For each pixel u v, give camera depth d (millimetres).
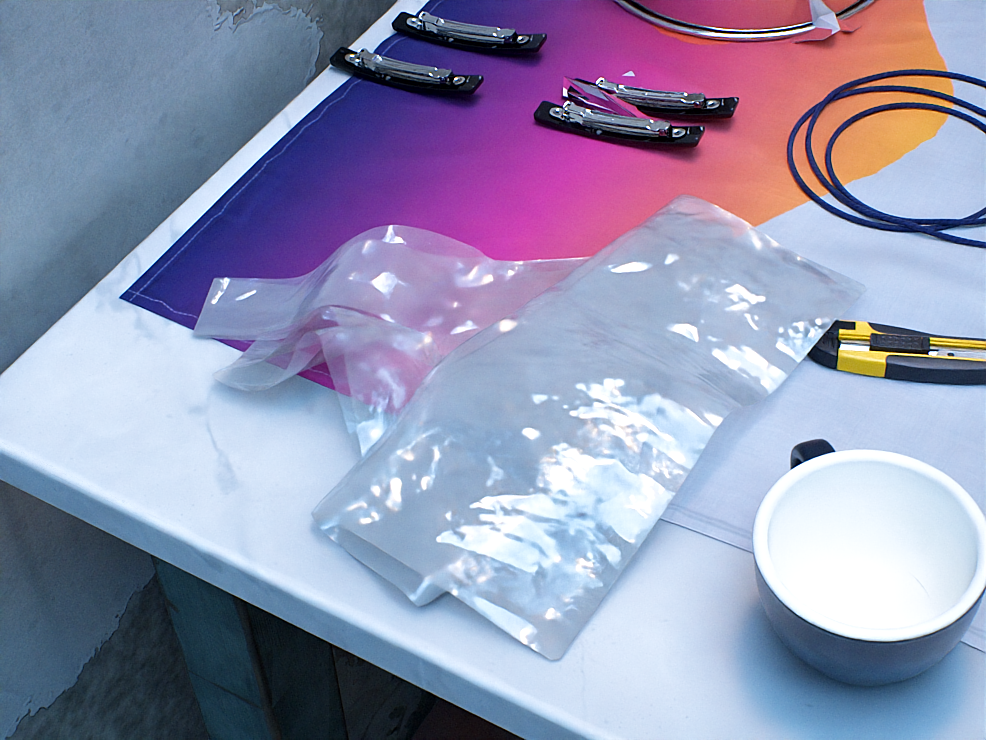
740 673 720
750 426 813
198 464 817
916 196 919
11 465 835
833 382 830
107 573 1068
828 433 808
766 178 936
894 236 898
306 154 972
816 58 1007
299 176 959
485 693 728
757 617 739
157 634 1144
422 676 748
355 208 937
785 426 812
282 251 917
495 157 961
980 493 778
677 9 1022
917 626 655
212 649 1000
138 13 913
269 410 839
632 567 761
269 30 1021
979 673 714
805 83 992
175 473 814
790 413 818
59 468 820
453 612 750
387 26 1054
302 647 1025
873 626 722
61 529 1011
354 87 1012
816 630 664
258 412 838
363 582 764
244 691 1014
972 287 855
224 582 793
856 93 980
